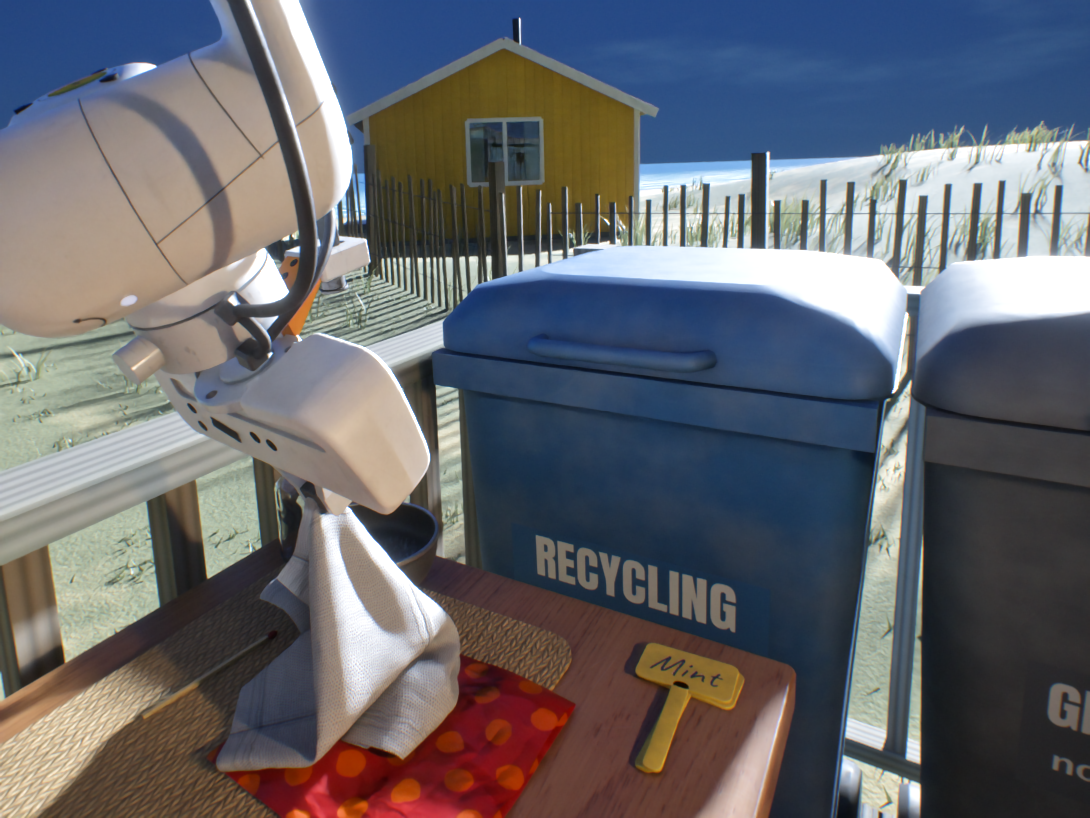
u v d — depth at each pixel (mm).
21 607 520
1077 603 578
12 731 444
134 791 392
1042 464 550
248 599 565
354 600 433
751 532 710
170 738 428
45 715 451
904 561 1219
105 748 422
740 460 700
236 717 437
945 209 3537
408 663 433
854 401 625
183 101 238
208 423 436
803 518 679
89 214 228
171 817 375
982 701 632
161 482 581
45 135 231
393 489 346
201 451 613
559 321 771
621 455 768
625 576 798
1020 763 626
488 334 807
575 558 829
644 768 396
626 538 787
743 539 716
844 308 664
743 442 694
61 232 226
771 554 704
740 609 733
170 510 620
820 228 3835
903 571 1223
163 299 323
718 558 735
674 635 510
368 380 340
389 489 344
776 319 665
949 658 647
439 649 463
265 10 223
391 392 345
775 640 721
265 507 735
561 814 372
